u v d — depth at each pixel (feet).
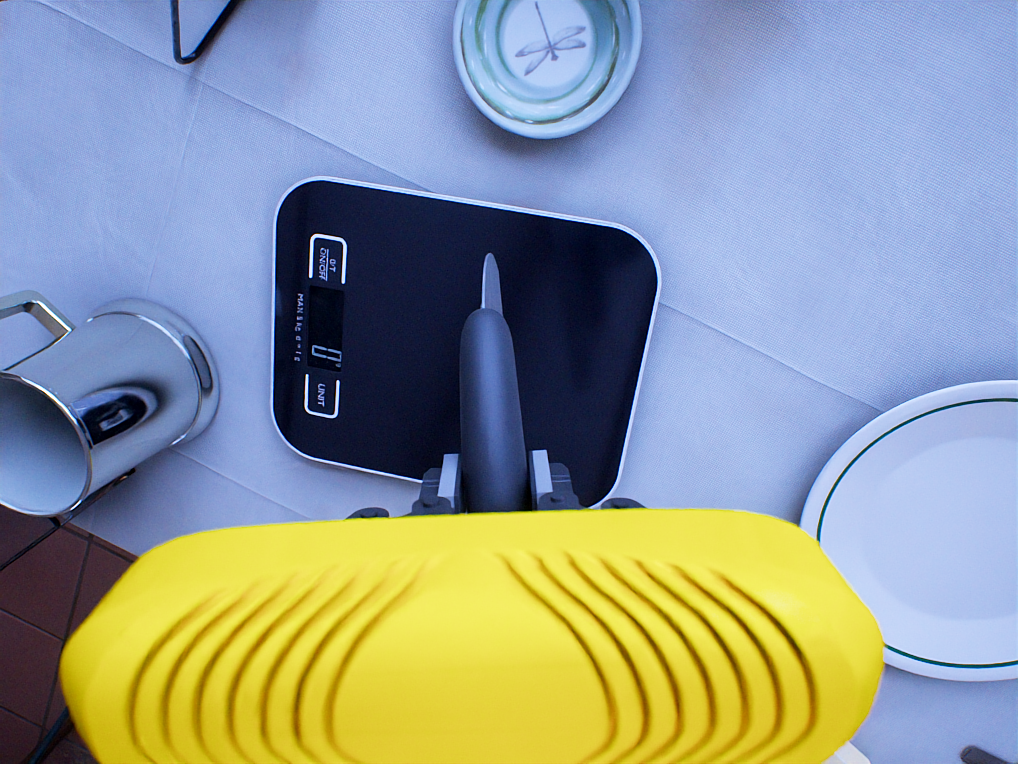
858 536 1.543
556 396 1.522
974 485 1.465
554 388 1.517
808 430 1.512
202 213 1.592
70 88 1.551
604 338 1.462
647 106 1.360
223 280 1.638
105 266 1.680
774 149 1.346
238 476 1.811
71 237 1.670
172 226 1.616
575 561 0.279
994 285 1.356
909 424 1.420
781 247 1.401
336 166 1.504
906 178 1.323
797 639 0.260
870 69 1.276
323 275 1.525
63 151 1.602
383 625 0.264
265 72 1.466
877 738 1.732
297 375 1.616
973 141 1.284
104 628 0.270
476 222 1.430
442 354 1.536
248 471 1.800
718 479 1.584
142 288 1.682
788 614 0.262
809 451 1.526
